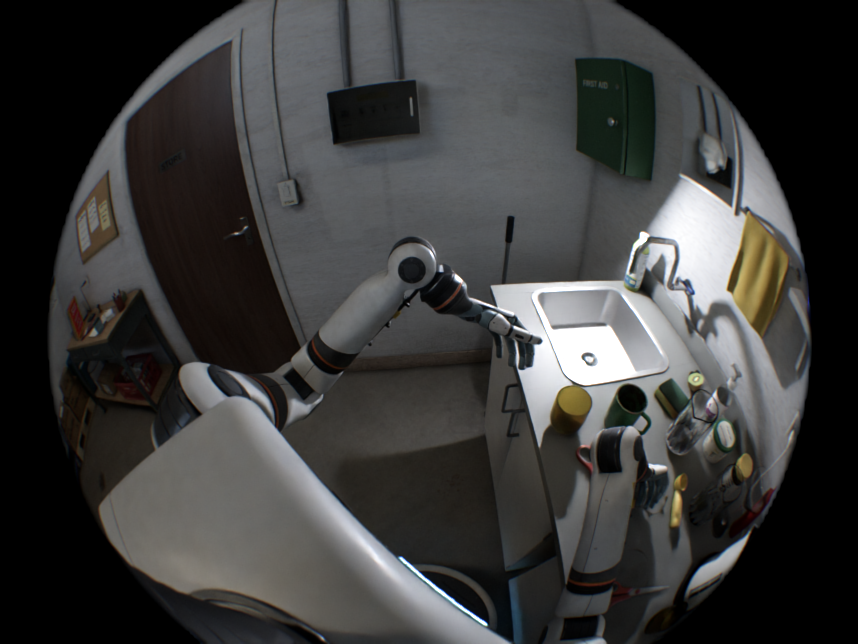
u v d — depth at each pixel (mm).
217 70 744
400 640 64
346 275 1583
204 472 110
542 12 681
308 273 1558
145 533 76
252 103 939
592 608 265
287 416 388
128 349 1812
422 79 977
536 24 745
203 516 94
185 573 68
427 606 78
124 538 64
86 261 1150
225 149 1062
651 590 314
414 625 70
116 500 82
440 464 1537
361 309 466
